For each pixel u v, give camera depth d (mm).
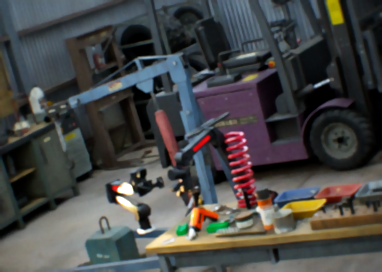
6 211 9091
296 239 4145
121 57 12430
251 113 8383
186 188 4694
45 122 9886
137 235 7415
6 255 8432
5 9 10492
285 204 4577
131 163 10999
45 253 8153
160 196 9074
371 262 5838
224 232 4407
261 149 8439
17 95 10358
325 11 8057
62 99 11339
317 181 8059
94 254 7046
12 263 8111
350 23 7984
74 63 10883
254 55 8716
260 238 4235
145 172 4695
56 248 8221
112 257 6969
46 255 8081
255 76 8516
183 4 13165
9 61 10589
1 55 10307
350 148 8106
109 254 6974
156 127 8914
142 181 4694
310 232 4112
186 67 6355
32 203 9579
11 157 9599
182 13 13036
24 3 10973
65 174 9970
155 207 8710
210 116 8597
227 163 4891
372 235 4001
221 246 4351
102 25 12285
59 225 9017
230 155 4767
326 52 8814
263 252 4352
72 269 6821
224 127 8561
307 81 8324
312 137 8166
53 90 11048
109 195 5009
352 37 7998
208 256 4510
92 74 10988
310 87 8169
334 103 7979
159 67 6376
